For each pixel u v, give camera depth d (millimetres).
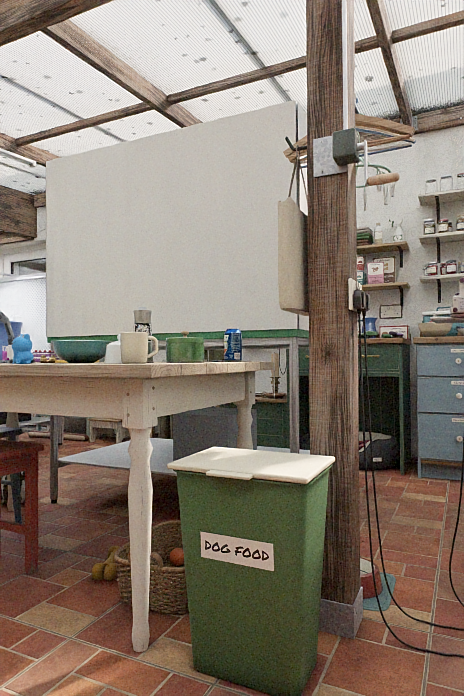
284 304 1353
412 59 2845
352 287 1343
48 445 4352
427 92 3259
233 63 2822
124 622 1422
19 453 1692
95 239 2467
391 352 3209
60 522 2297
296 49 2702
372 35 2596
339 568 1354
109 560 1759
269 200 2059
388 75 2788
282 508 1075
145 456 1285
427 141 3594
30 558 1744
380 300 3724
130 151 2389
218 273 2163
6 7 2006
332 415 1368
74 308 2528
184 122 3357
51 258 2602
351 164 1404
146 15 2368
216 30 2506
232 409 2687
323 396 1380
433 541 2031
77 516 2383
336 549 1358
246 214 2110
